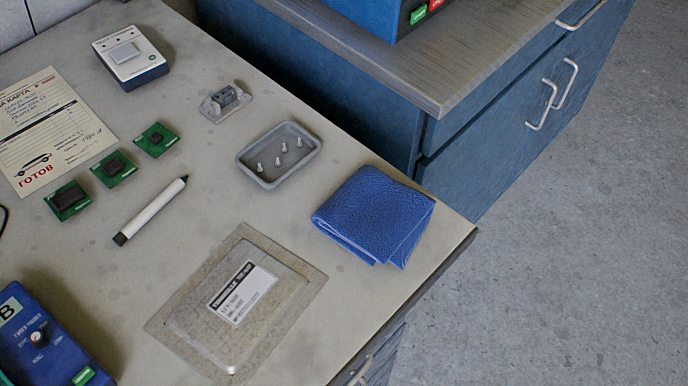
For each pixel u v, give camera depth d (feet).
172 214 2.398
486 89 3.195
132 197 2.441
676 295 5.364
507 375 4.888
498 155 4.399
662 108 6.796
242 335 2.069
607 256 5.593
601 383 4.863
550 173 6.168
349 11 2.842
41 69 2.877
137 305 2.159
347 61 2.968
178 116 2.714
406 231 2.301
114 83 2.830
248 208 2.427
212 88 2.827
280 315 2.137
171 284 2.214
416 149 3.096
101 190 2.457
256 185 2.496
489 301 5.284
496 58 2.822
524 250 5.607
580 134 6.508
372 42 2.859
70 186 2.391
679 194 6.058
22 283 2.194
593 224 5.805
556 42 3.850
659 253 5.627
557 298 5.318
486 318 5.186
